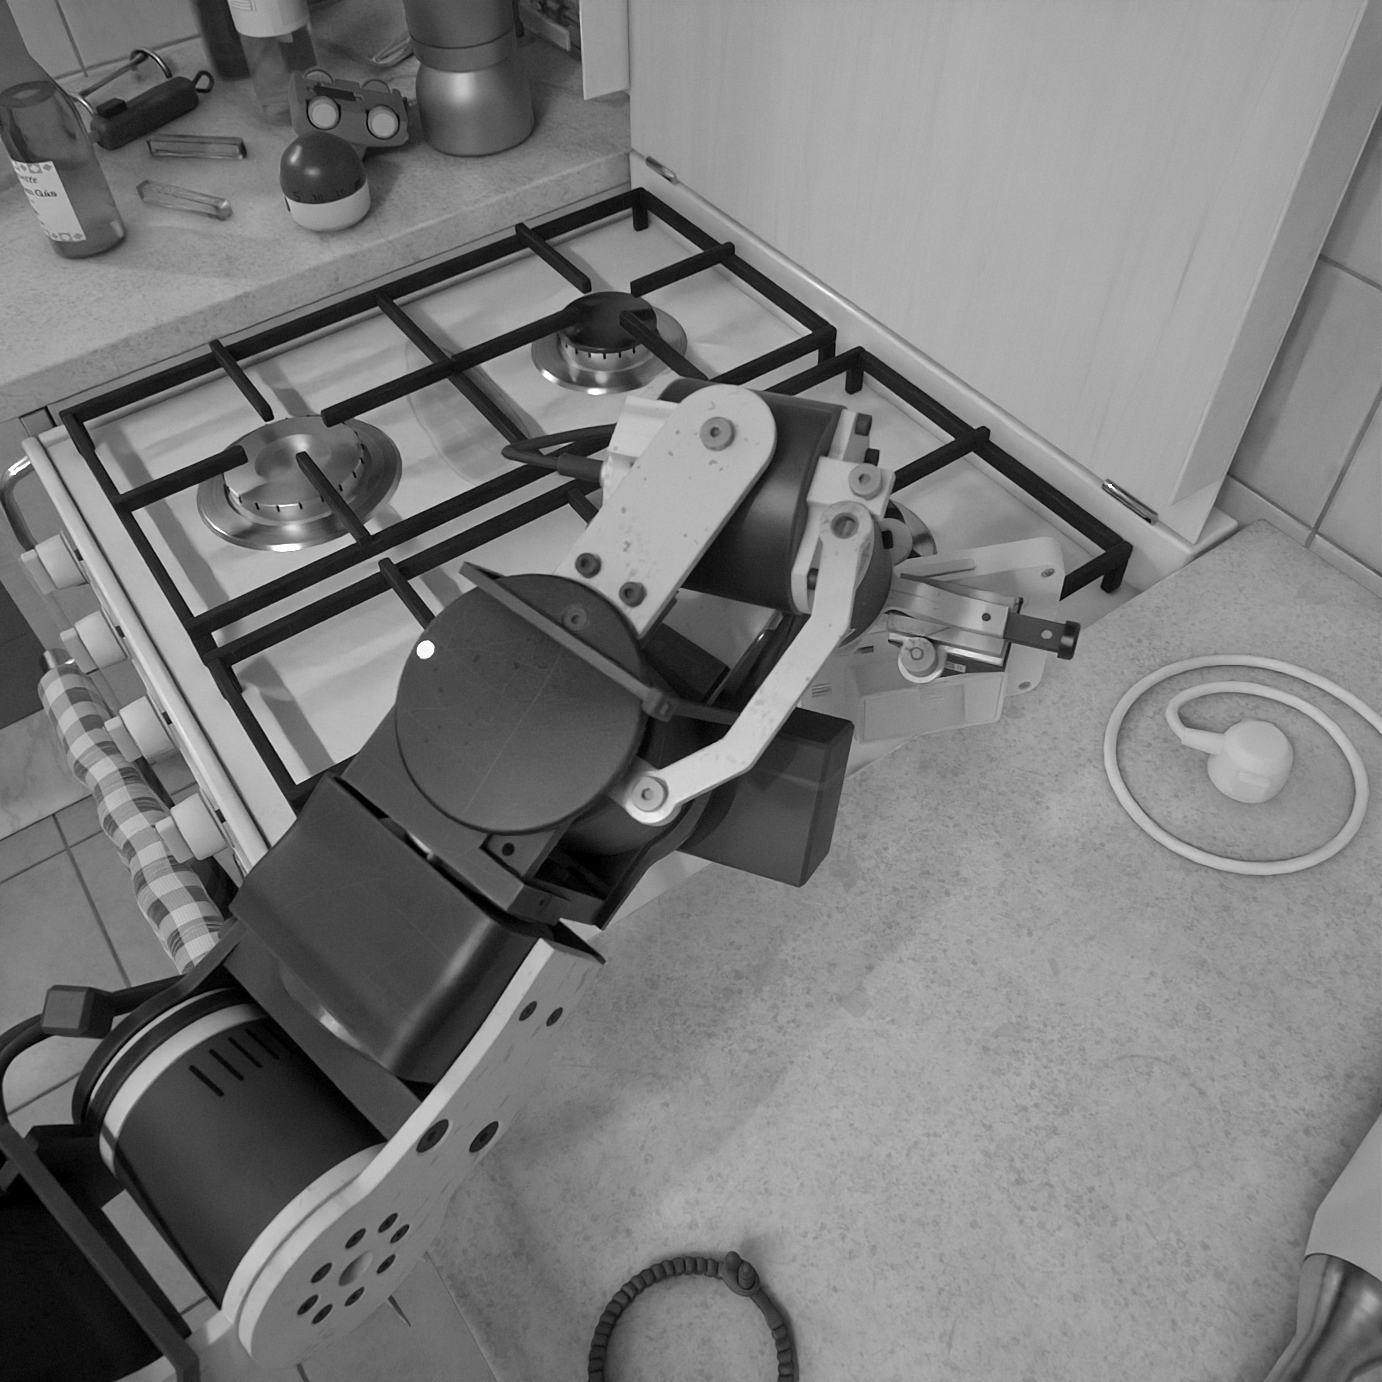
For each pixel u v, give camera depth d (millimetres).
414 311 979
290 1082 308
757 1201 492
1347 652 663
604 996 550
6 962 1573
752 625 359
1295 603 686
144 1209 303
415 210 980
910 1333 460
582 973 312
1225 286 621
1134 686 645
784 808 364
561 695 288
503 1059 303
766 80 846
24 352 875
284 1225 279
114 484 805
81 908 1620
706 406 302
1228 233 606
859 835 599
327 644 756
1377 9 474
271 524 826
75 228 929
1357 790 602
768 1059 529
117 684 1636
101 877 1649
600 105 1084
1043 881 580
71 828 1701
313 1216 280
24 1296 272
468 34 959
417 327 903
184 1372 269
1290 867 574
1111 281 679
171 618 774
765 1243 482
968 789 614
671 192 1003
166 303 908
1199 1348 453
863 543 296
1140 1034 531
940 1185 494
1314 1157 496
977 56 687
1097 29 617
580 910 331
